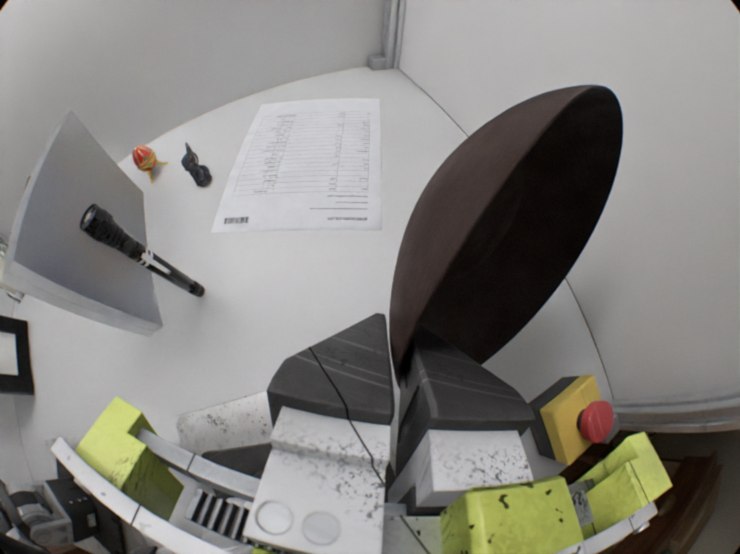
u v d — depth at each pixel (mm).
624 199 167
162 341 244
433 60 337
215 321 255
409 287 70
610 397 227
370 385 54
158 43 212
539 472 202
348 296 269
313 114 372
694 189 87
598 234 213
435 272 59
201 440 198
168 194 317
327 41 359
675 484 230
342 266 281
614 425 191
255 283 272
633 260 176
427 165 335
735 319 60
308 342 252
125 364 229
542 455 203
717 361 78
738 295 57
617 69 106
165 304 259
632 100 111
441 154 344
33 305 238
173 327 250
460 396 54
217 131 364
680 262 120
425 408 53
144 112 307
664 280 142
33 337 216
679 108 70
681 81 54
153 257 177
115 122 280
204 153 345
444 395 54
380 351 72
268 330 255
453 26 252
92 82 182
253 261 280
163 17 176
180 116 364
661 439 641
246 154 339
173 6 169
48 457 139
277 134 354
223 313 259
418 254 68
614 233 192
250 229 294
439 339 88
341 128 358
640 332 180
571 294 276
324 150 340
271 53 341
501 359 249
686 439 464
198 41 253
